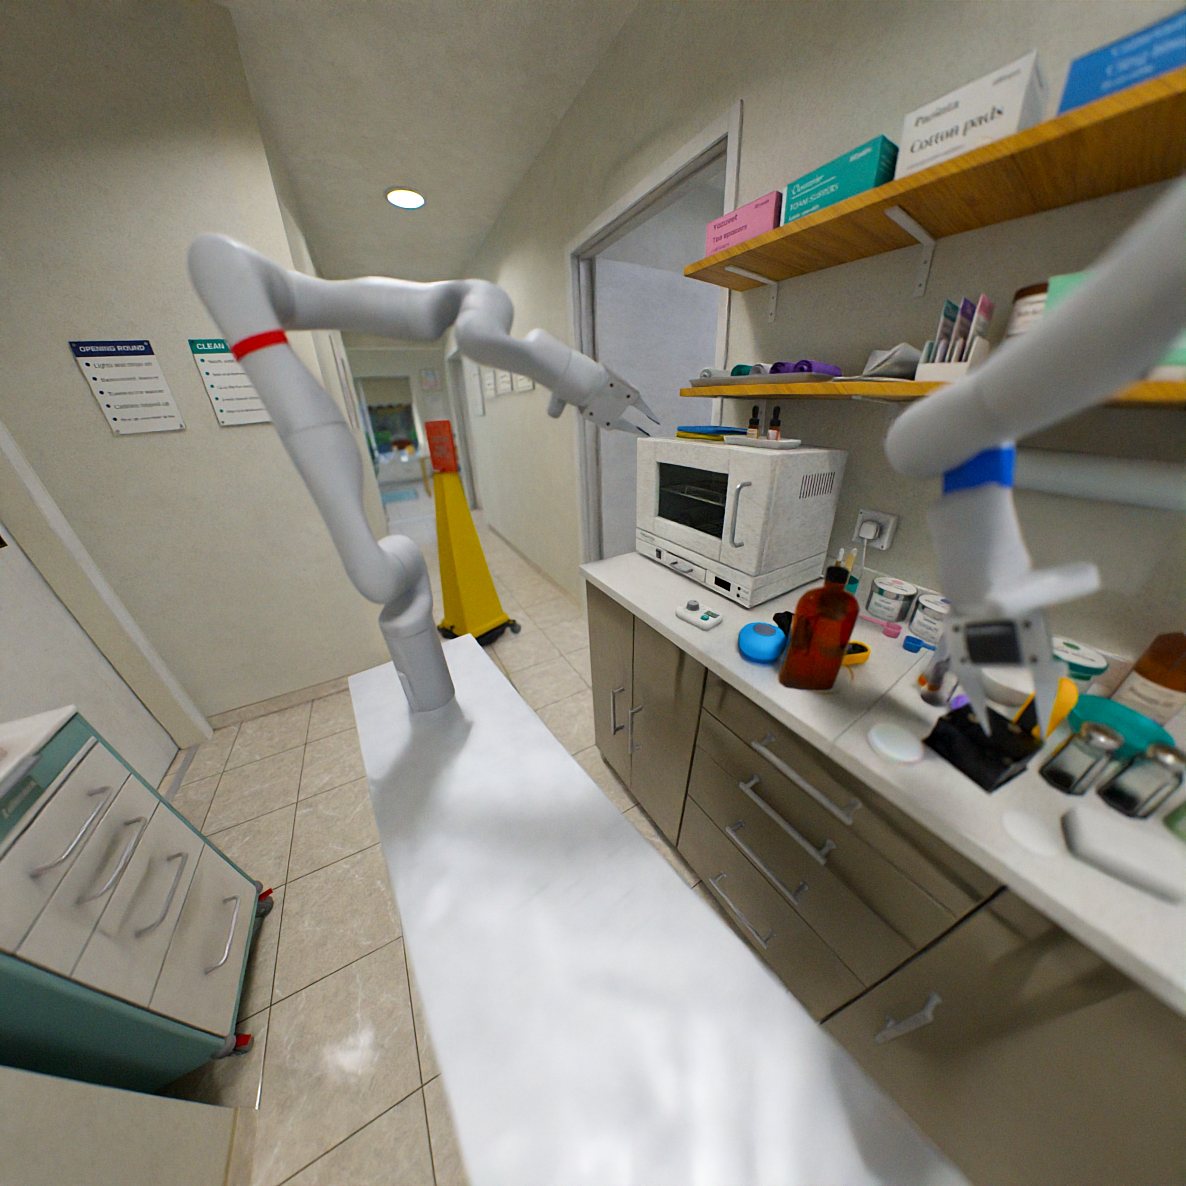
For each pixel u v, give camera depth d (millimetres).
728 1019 293
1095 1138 293
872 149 500
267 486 1359
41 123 740
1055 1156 327
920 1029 459
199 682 1460
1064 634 580
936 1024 435
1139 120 292
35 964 399
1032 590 260
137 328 994
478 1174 215
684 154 935
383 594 533
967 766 412
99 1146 370
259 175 1002
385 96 1172
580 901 389
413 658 611
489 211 2032
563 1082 259
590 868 423
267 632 1550
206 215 978
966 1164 429
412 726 633
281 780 1330
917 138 461
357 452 492
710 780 804
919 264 613
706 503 1185
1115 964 267
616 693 1054
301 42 940
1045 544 577
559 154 1424
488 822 477
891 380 588
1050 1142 330
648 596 885
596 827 472
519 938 355
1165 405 369
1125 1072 268
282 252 1112
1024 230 486
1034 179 398
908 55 518
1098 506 507
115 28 738
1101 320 150
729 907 872
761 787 660
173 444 1151
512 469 3093
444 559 1990
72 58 724
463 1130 234
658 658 859
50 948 420
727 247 775
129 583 1214
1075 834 320
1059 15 382
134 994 501
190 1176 448
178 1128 463
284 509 1422
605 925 367
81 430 1006
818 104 651
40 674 945
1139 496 416
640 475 1009
